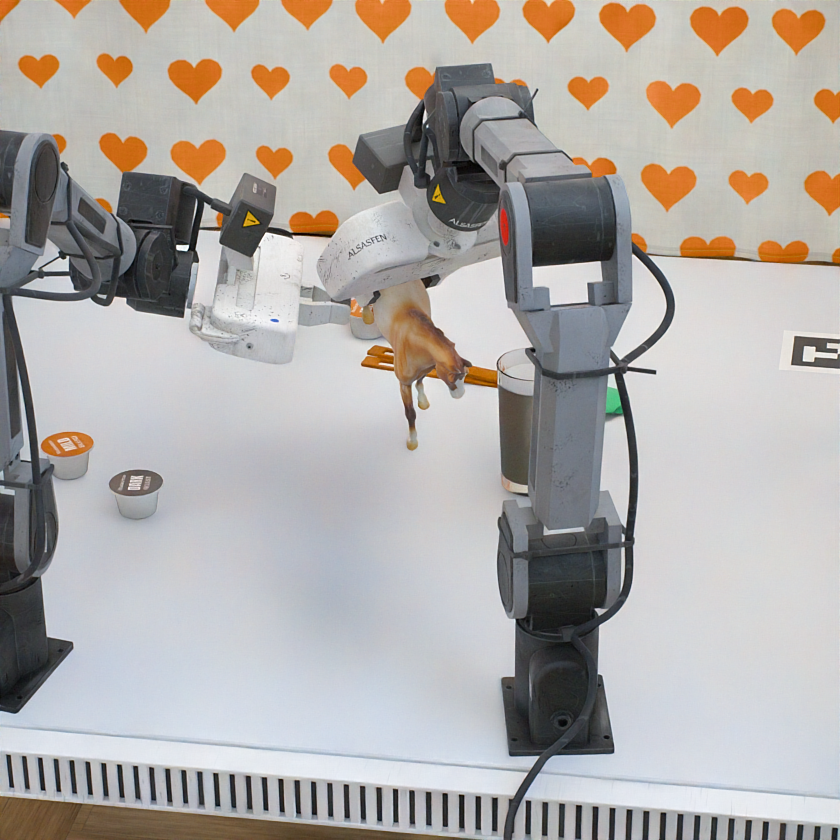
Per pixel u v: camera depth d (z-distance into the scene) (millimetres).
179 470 2274
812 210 2638
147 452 2305
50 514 1933
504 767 1872
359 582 2102
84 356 2480
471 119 1941
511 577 1843
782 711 1930
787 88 2571
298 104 2672
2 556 1911
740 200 2646
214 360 2470
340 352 2483
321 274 2108
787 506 2208
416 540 2161
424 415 2364
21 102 2718
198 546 2156
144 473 2210
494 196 2045
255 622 2048
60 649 2007
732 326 2527
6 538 1905
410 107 2660
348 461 2286
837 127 2592
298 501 2223
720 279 2627
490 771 1870
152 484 2193
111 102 2711
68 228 1920
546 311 1722
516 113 1939
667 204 2654
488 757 1881
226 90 2682
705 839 1837
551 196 1720
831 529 2172
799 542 2153
